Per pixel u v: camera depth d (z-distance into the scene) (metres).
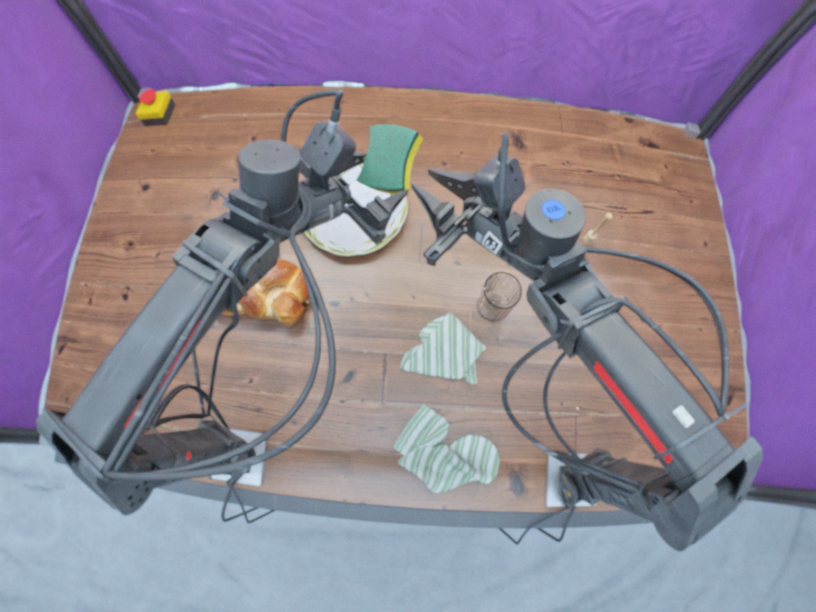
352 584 1.328
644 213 0.899
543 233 0.417
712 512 0.347
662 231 0.889
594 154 0.938
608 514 0.731
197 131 0.940
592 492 0.584
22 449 1.397
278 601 1.301
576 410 0.781
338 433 0.764
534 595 1.322
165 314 0.372
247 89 0.976
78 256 0.849
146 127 0.947
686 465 0.334
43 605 1.239
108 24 0.754
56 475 1.378
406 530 1.385
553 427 0.541
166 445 0.462
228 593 1.299
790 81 0.666
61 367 0.779
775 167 0.717
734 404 0.785
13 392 0.682
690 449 0.337
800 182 0.657
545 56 0.852
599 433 0.770
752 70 0.725
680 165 0.942
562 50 0.831
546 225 0.420
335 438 0.761
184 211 0.880
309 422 0.354
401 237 0.869
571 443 0.764
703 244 0.884
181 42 0.827
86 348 0.792
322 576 1.333
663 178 0.928
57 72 0.700
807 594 1.294
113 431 0.325
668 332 0.825
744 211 0.827
